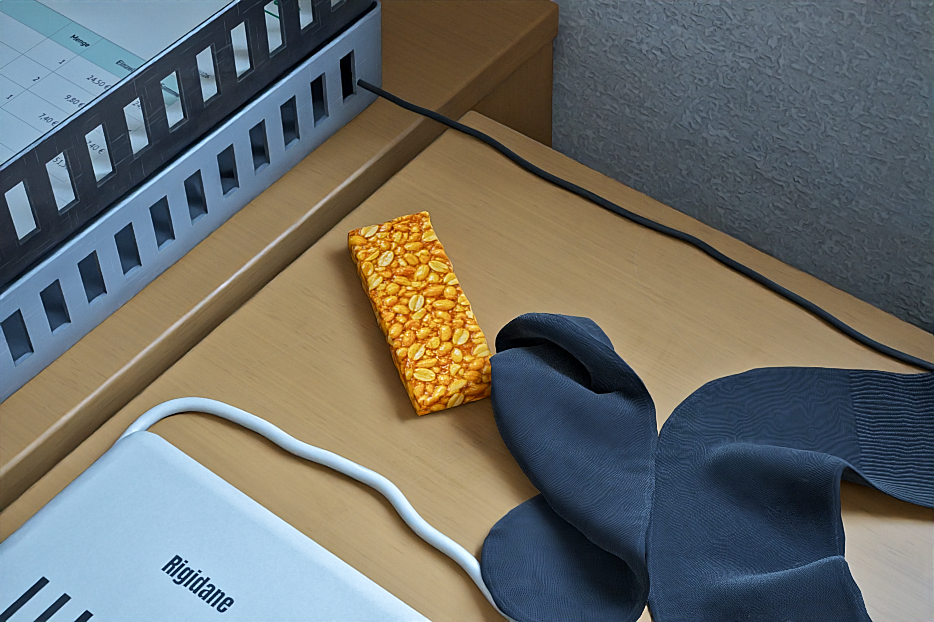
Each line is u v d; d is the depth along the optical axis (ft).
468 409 2.352
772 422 2.308
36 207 2.318
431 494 2.249
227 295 2.654
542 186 2.678
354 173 2.814
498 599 2.089
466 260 2.564
